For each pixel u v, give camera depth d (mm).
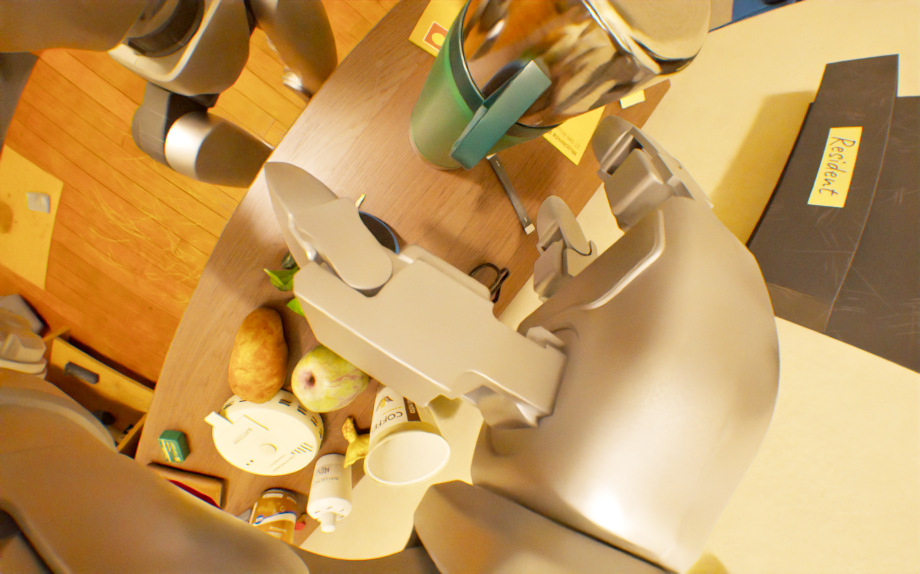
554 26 54
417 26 199
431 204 264
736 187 212
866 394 82
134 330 778
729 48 297
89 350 718
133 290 740
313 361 226
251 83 688
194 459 263
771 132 198
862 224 91
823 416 97
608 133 106
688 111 315
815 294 103
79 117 496
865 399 82
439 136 162
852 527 60
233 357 202
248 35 219
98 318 707
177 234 752
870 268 100
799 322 127
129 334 774
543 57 64
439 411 391
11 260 494
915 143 83
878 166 87
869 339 90
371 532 336
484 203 281
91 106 504
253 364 206
